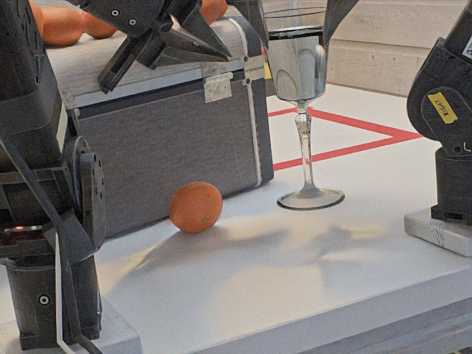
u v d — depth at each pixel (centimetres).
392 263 73.2
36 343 60.4
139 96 87.7
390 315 68.5
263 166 99.6
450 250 74.2
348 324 66.9
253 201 95.0
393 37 140.4
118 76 82.2
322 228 83.8
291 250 79.0
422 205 87.1
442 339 72.5
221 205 85.6
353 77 153.7
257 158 98.6
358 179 98.7
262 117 98.5
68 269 57.2
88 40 90.8
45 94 55.4
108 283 76.2
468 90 71.4
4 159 57.5
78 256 59.3
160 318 67.7
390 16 140.0
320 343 66.2
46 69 56.2
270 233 84.2
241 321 65.5
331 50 158.5
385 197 91.0
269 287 71.2
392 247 76.8
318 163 107.4
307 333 65.5
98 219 61.1
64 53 83.3
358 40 149.8
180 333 64.6
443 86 71.2
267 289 70.9
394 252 75.6
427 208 80.4
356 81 153.1
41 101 54.7
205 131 93.5
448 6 126.5
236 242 82.8
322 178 100.7
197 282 74.1
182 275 76.0
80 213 60.5
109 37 91.3
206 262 78.5
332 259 75.7
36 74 54.1
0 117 54.5
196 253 81.1
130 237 87.8
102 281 76.8
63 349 57.7
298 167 106.7
